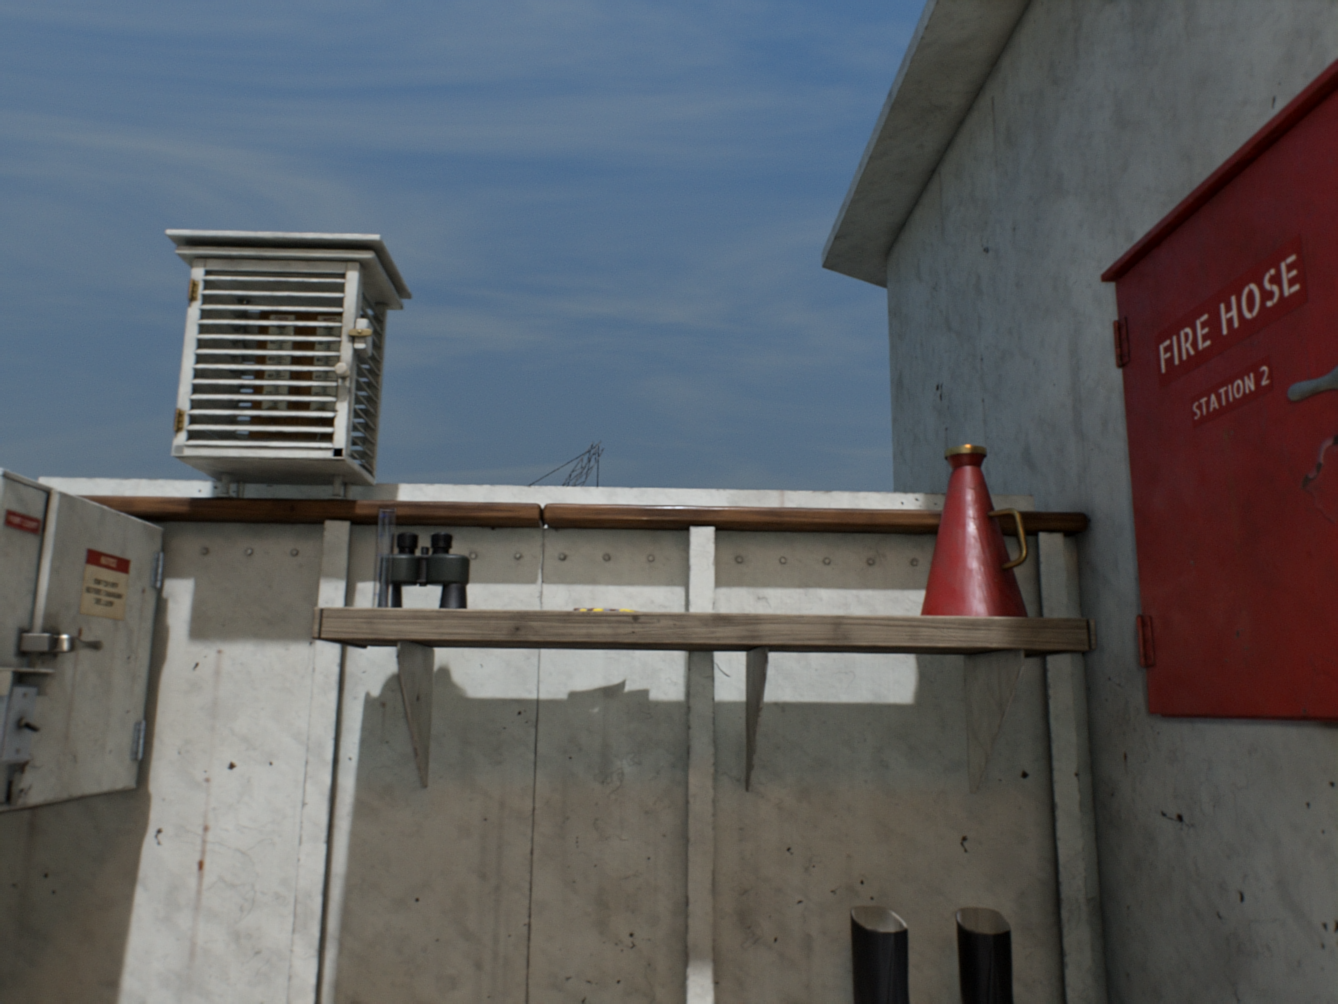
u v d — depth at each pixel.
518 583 2.054
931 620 1.678
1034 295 2.351
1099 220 2.024
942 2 2.417
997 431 2.578
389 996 1.897
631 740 2.000
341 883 1.933
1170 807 1.719
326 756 1.915
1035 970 1.937
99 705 1.760
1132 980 1.839
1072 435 2.133
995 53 2.602
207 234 1.954
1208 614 1.215
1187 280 1.275
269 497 2.229
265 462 1.932
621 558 2.070
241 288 2.125
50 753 1.614
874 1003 1.716
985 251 2.691
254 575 2.043
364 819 1.957
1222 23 1.605
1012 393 2.479
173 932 1.908
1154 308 1.355
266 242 1.978
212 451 1.901
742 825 1.975
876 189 3.294
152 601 1.946
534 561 2.064
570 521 2.017
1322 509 1.016
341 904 1.926
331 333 2.155
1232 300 1.176
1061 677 1.982
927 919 1.950
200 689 1.996
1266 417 1.109
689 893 1.885
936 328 3.123
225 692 1.997
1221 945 1.564
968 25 2.497
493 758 1.986
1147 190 1.834
